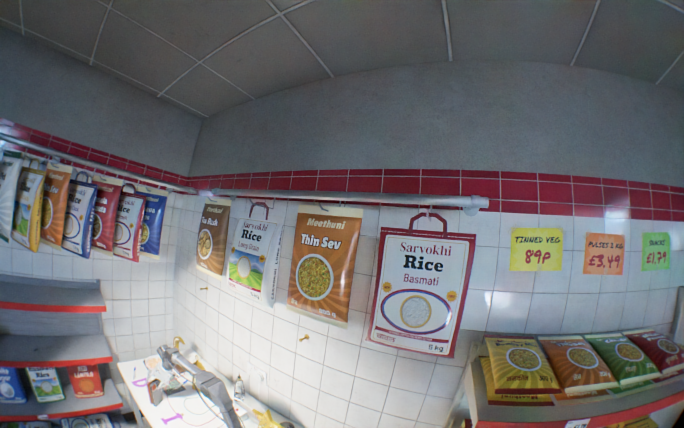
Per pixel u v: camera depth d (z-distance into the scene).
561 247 0.519
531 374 0.298
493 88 0.714
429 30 0.683
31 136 0.531
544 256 0.547
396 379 0.691
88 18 0.456
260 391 0.955
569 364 0.272
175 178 1.540
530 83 0.636
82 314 0.802
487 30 0.587
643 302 0.267
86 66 0.761
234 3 0.625
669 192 0.244
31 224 0.392
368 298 0.815
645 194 0.330
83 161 0.680
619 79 0.392
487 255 0.649
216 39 0.821
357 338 0.799
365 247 0.861
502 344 0.451
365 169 0.921
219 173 1.402
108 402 0.630
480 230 0.677
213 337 1.187
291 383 0.884
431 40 0.732
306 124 1.117
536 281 0.545
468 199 0.600
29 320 0.440
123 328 1.073
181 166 1.580
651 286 0.256
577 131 0.525
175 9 0.598
